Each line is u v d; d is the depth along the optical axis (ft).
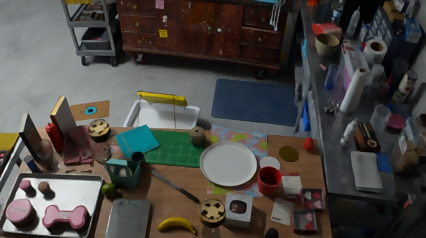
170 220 4.561
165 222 4.559
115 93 10.612
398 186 5.048
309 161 5.245
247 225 4.535
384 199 4.941
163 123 9.409
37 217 4.727
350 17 7.418
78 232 4.583
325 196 4.904
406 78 5.506
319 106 5.998
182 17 9.215
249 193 4.924
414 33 5.393
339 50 7.019
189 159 5.240
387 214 6.142
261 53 9.665
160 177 5.052
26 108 10.373
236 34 9.331
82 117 10.052
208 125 9.799
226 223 4.592
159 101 9.077
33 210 4.687
